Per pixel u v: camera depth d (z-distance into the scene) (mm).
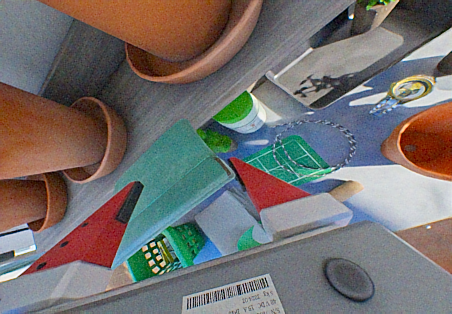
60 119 147
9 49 162
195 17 99
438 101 234
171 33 104
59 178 269
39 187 255
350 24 285
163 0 83
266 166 346
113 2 77
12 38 157
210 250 407
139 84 183
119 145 178
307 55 315
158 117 166
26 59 175
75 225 264
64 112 155
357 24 262
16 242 647
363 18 246
